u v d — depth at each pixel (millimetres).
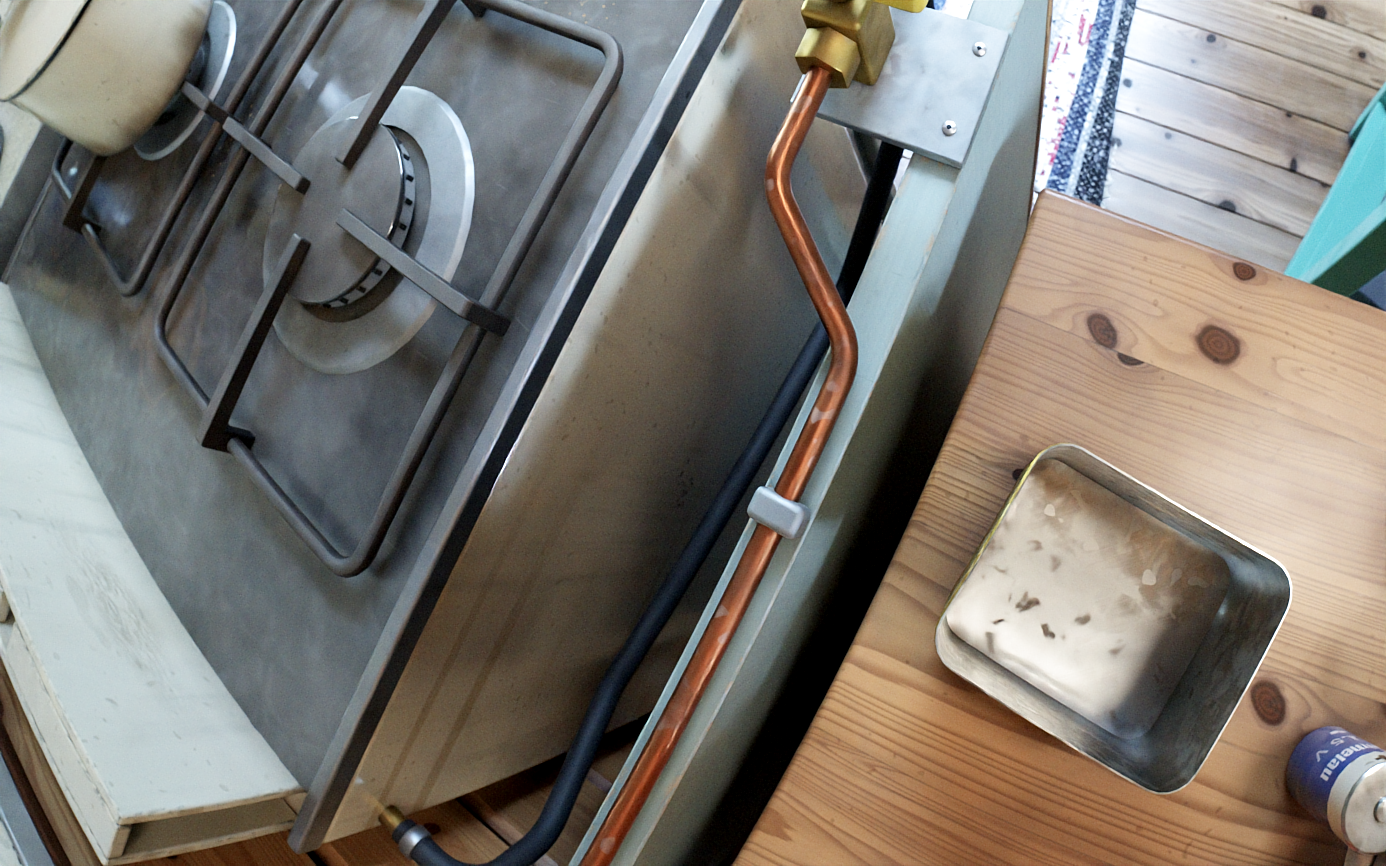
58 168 488
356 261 336
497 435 301
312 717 263
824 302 273
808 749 264
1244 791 204
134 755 197
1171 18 1190
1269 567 200
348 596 286
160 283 407
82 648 228
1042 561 271
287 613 289
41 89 356
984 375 314
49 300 443
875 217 488
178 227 422
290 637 283
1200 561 251
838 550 333
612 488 405
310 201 359
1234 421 272
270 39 446
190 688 259
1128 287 311
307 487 316
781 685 336
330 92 425
